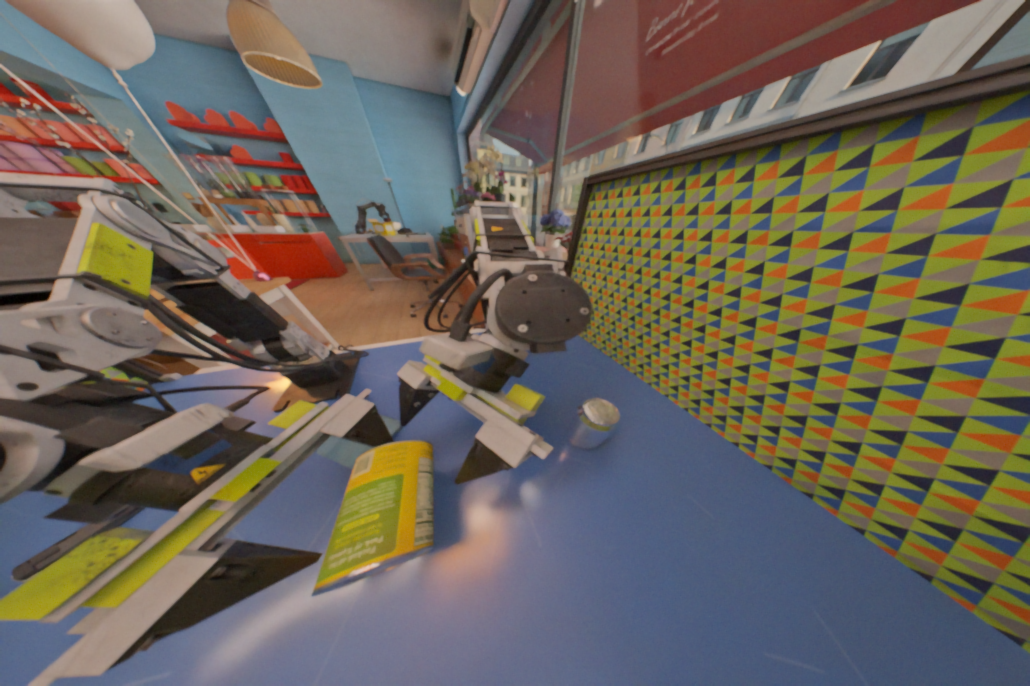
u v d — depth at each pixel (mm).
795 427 288
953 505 202
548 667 177
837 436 256
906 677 177
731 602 210
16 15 2068
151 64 2717
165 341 614
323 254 3374
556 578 222
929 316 189
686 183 327
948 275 177
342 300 2622
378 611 201
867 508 250
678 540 251
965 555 203
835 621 201
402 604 205
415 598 208
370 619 197
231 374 502
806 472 290
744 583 222
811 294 245
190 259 247
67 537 236
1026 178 147
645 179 381
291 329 372
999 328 166
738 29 1559
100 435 95
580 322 123
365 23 2400
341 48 2756
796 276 252
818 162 219
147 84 2795
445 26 2415
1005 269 159
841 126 194
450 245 3749
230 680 170
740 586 220
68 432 90
